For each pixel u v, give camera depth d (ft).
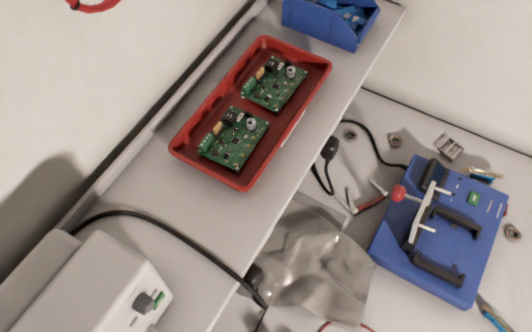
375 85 3.674
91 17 1.780
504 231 3.032
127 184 2.262
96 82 1.970
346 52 2.722
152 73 2.313
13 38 1.517
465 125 3.488
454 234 2.870
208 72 2.656
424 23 2.990
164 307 1.863
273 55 2.702
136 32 2.059
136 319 1.624
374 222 3.081
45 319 1.428
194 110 2.506
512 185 3.215
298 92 2.545
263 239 2.097
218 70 2.663
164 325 1.898
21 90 1.639
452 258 2.787
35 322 1.424
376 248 2.828
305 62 2.640
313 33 2.763
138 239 2.104
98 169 2.269
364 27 2.664
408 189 3.046
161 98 2.496
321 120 2.453
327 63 2.552
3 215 1.837
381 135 3.465
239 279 1.977
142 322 1.711
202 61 2.723
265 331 2.718
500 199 2.995
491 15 2.707
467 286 2.695
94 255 1.536
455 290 2.683
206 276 2.004
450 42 2.996
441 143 3.415
